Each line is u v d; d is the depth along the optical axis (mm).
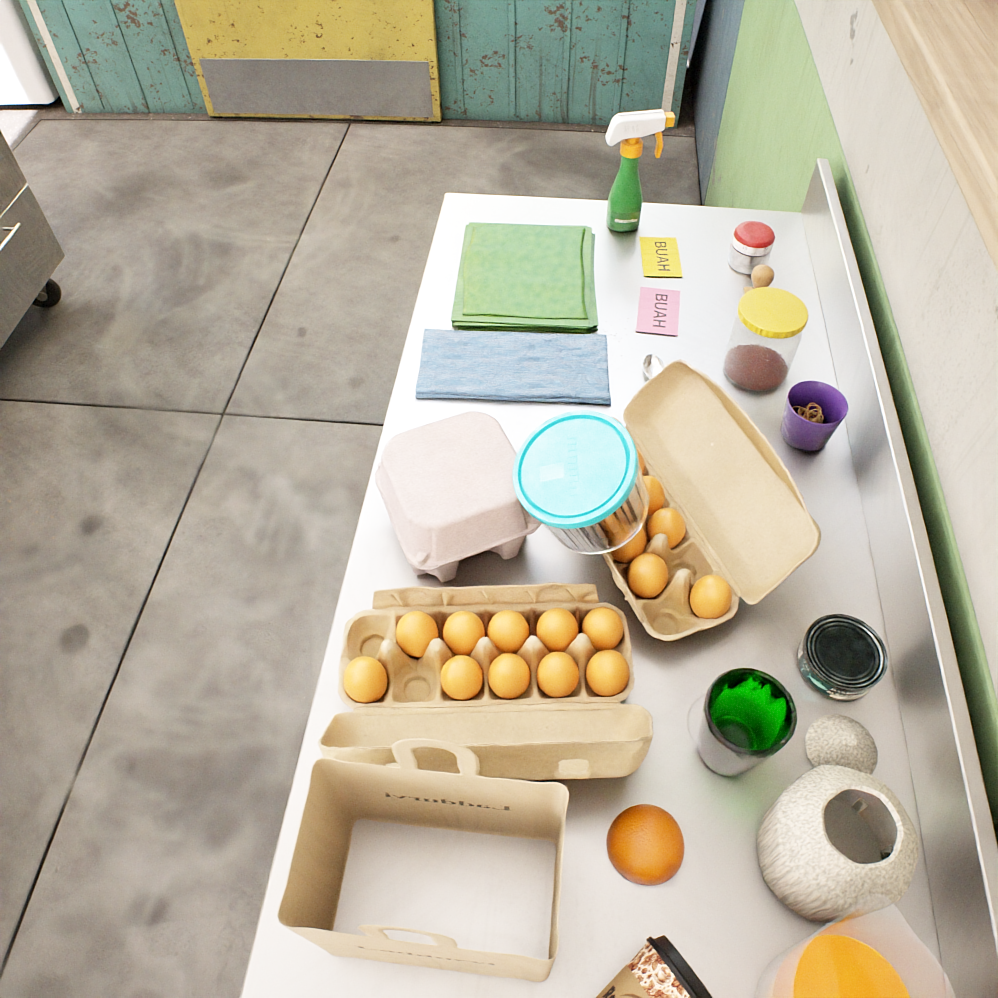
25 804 1542
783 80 1646
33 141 3091
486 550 914
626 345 1118
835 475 975
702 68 2906
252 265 2557
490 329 1140
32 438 2129
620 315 1156
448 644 805
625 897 696
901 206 986
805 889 623
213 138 3049
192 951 1385
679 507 909
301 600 1815
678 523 868
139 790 1560
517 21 2763
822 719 783
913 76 439
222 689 1688
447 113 3073
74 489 2020
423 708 771
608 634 793
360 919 689
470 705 772
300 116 3093
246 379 2245
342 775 632
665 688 814
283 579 1850
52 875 1462
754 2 1996
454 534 821
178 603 1815
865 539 918
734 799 746
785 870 637
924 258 910
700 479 933
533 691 783
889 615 840
